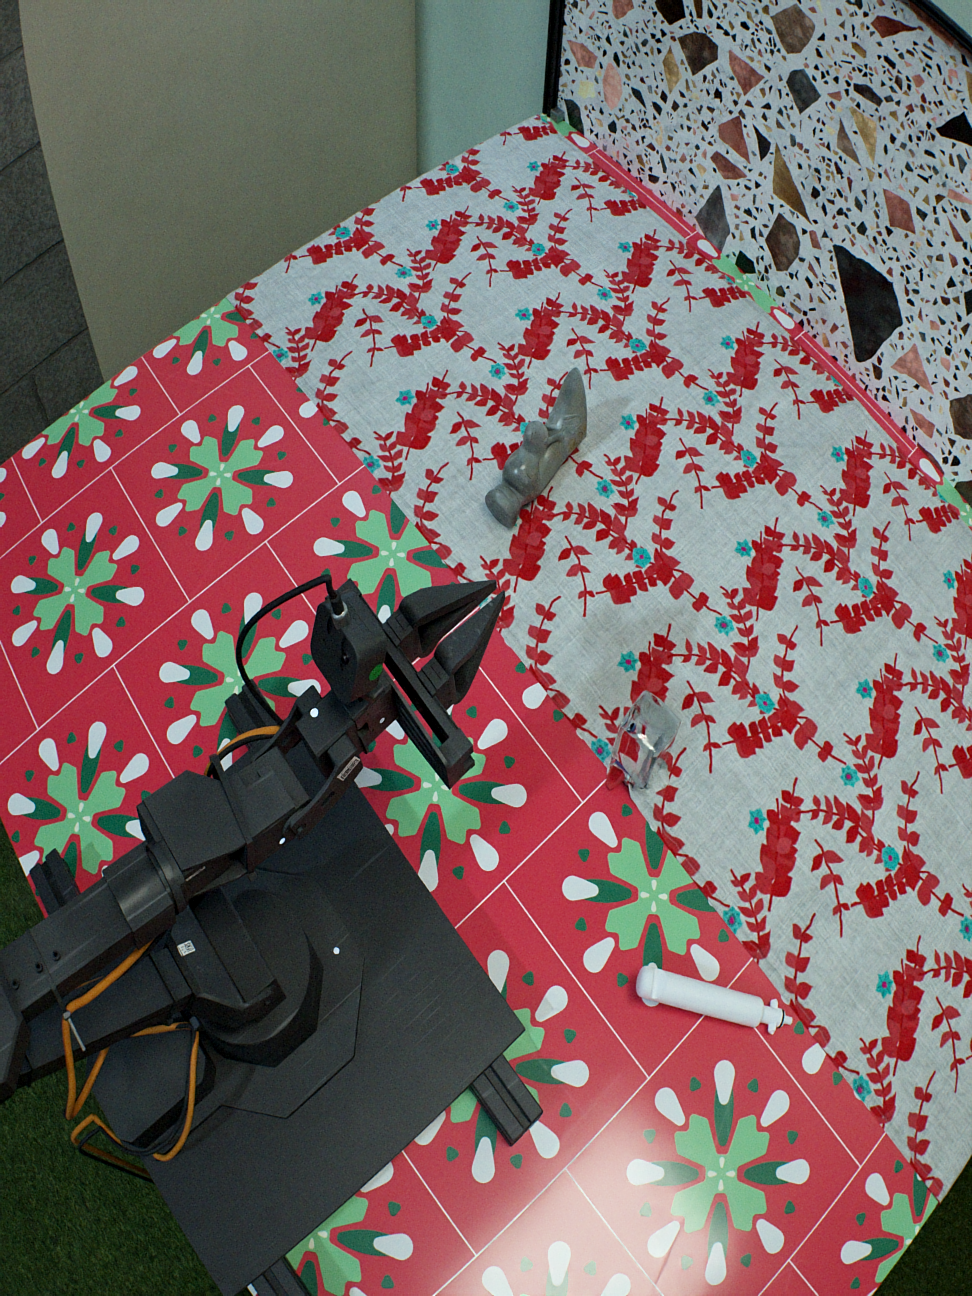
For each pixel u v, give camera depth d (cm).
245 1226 81.6
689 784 106.7
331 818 99.3
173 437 126.1
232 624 114.1
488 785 106.4
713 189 139.1
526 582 117.3
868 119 107.2
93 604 114.9
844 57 104.5
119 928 60.5
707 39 122.8
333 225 205.9
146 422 127.3
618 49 138.6
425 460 124.8
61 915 60.0
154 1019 72.0
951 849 103.6
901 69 97.4
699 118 133.2
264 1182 83.5
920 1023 94.8
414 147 207.6
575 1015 95.9
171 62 148.9
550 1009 96.1
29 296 158.3
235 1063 87.4
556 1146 90.2
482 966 97.9
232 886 94.9
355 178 201.3
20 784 104.4
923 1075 92.3
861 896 101.3
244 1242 80.9
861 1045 94.1
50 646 112.2
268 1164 84.3
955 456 123.8
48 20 122.3
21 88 128.0
